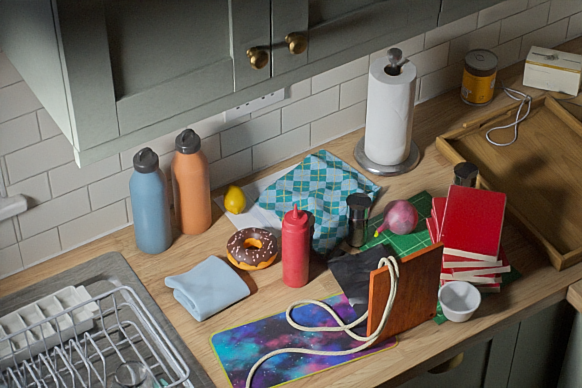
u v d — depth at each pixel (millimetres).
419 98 2793
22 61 1957
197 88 1920
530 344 2546
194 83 1910
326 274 2409
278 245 2466
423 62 2722
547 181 2595
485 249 2324
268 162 2635
